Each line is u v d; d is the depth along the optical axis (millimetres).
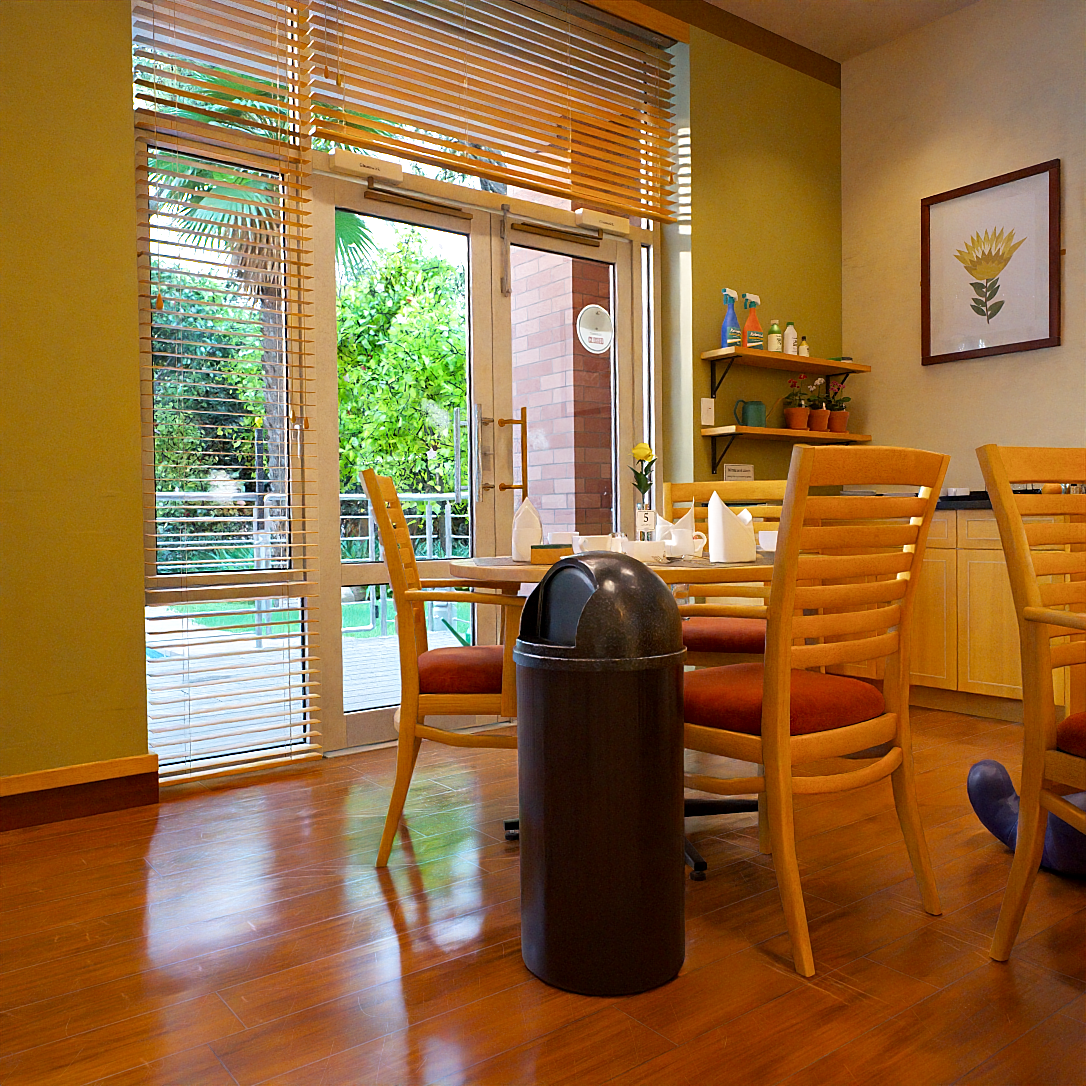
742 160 4373
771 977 1706
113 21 2737
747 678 2050
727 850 2358
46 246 2638
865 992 1648
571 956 1647
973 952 1793
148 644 7131
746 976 1711
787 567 1715
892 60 4584
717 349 4136
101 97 2720
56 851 2415
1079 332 3936
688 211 4184
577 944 1642
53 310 2651
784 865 1740
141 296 2900
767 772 1771
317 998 1652
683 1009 1599
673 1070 1423
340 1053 1481
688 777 1918
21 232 2601
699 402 4218
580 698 1626
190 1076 1424
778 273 4536
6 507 2586
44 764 2649
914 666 4034
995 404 4224
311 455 3318
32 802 2617
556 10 3815
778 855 1751
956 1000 1617
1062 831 2043
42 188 2631
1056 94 3986
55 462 2658
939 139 4403
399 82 3401
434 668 2320
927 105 4446
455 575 2360
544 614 1817
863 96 4714
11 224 2586
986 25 4215
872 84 4673
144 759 2787
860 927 1908
